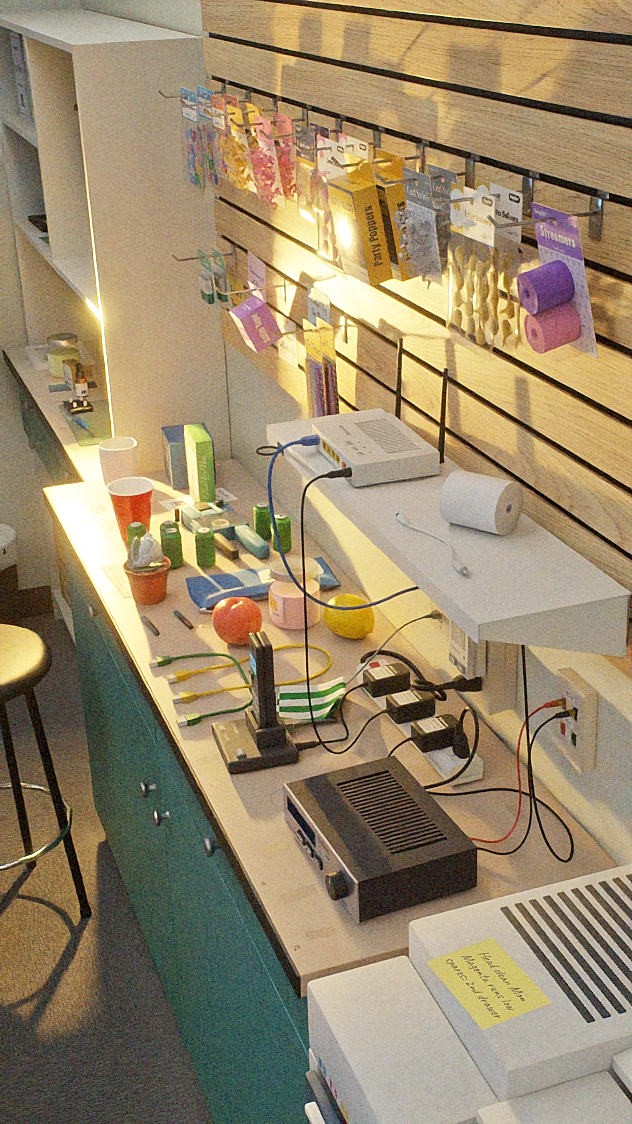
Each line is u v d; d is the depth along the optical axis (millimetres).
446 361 1951
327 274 2346
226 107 2604
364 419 2054
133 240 2951
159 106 2865
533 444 1747
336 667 2264
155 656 2321
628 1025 1273
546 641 1570
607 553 1620
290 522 2661
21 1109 2669
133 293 2995
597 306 1549
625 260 1481
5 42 3817
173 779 2322
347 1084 1310
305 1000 1715
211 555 2619
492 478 1730
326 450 1997
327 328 2293
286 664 2279
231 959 2108
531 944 1370
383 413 2076
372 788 1832
